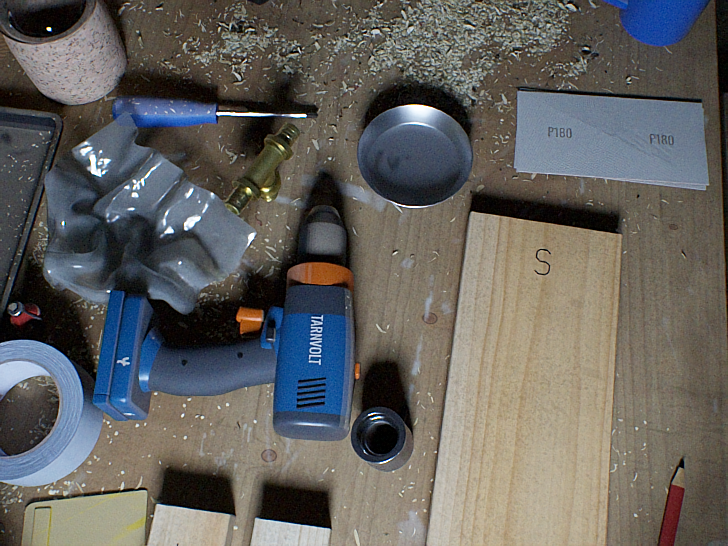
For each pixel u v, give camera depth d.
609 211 0.717
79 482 0.632
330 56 0.780
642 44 0.784
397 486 0.629
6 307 0.664
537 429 0.624
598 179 0.729
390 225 0.713
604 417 0.627
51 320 0.681
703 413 0.650
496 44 0.784
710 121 0.751
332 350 0.608
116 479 0.632
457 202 0.721
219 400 0.655
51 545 0.610
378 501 0.625
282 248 0.705
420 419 0.649
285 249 0.705
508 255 0.678
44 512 0.617
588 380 0.638
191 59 0.779
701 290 0.689
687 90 0.764
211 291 0.690
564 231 0.686
